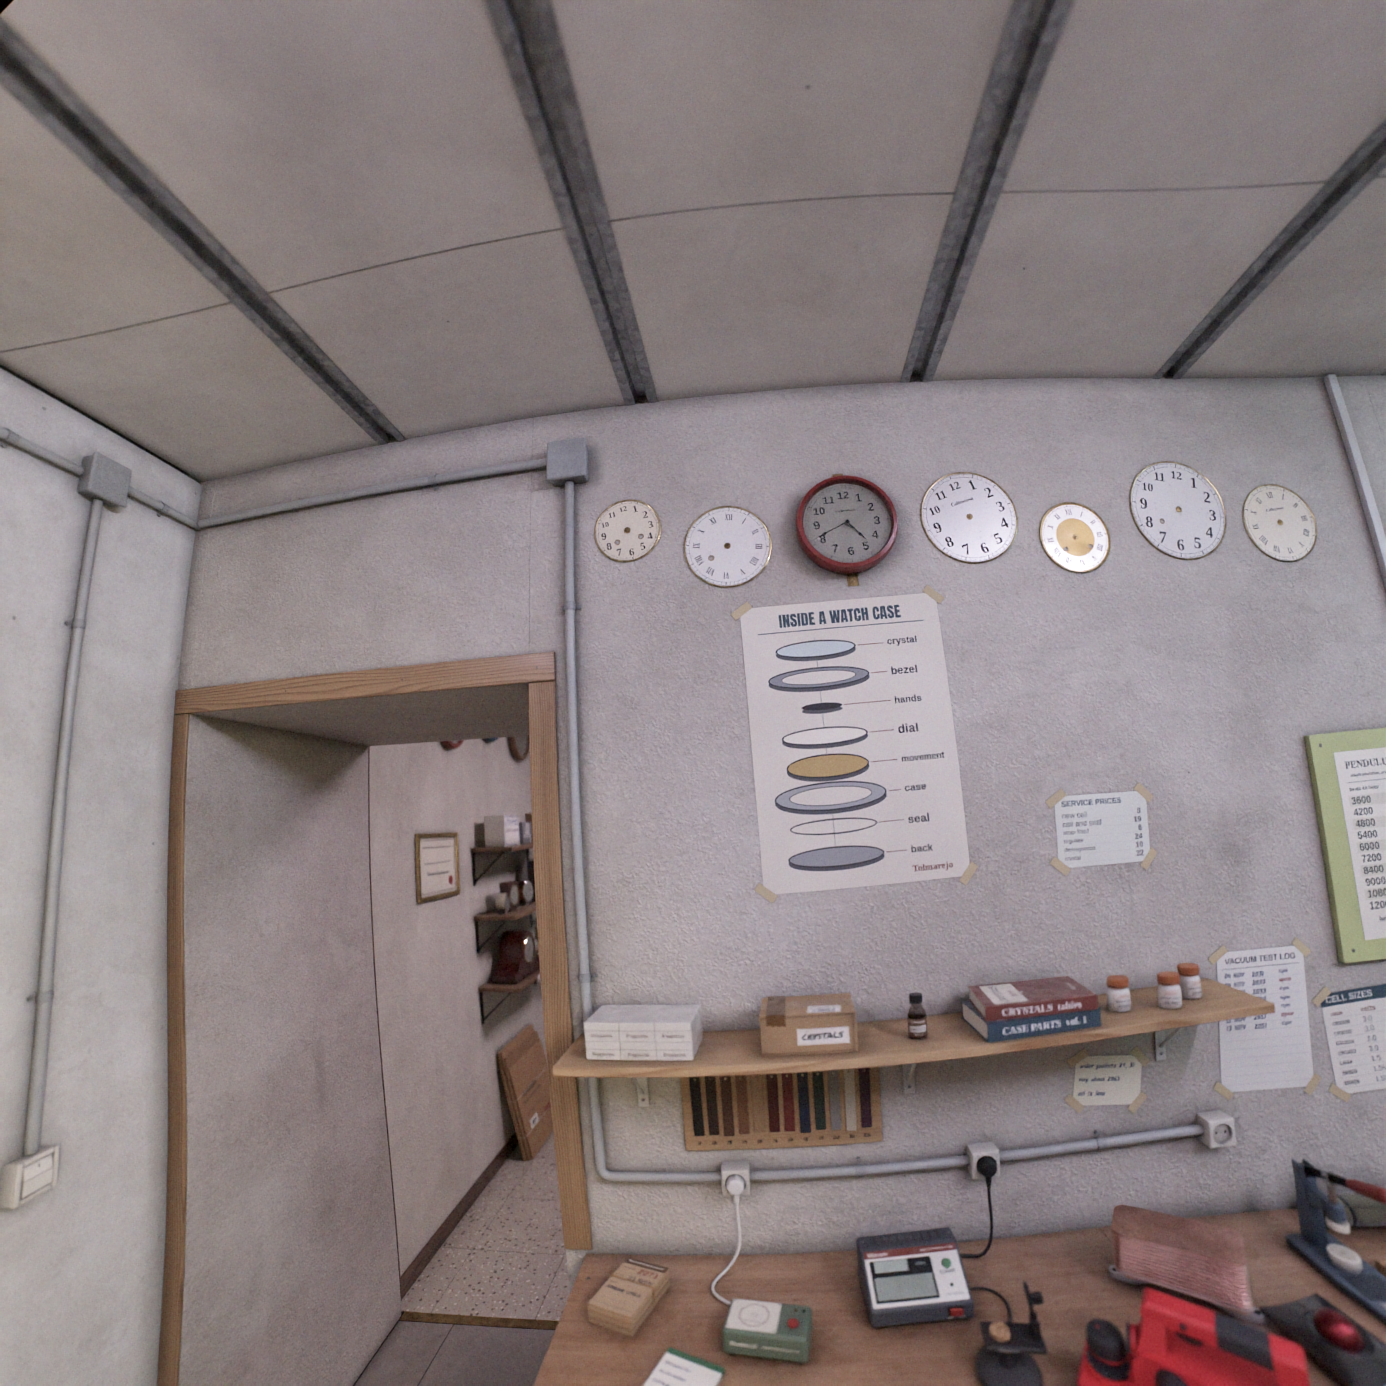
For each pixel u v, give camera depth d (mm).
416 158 820
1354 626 1308
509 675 1415
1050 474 1417
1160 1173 1154
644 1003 1291
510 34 676
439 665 1431
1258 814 1260
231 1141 1414
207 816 1500
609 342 1285
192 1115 1319
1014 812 1303
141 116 716
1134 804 1285
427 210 910
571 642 1402
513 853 3772
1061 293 1172
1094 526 1388
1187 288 1141
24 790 1086
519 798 3957
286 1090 1632
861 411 1472
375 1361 1772
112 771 1278
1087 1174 1166
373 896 2310
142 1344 1186
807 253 1078
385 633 1465
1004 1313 957
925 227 1019
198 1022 1379
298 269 979
